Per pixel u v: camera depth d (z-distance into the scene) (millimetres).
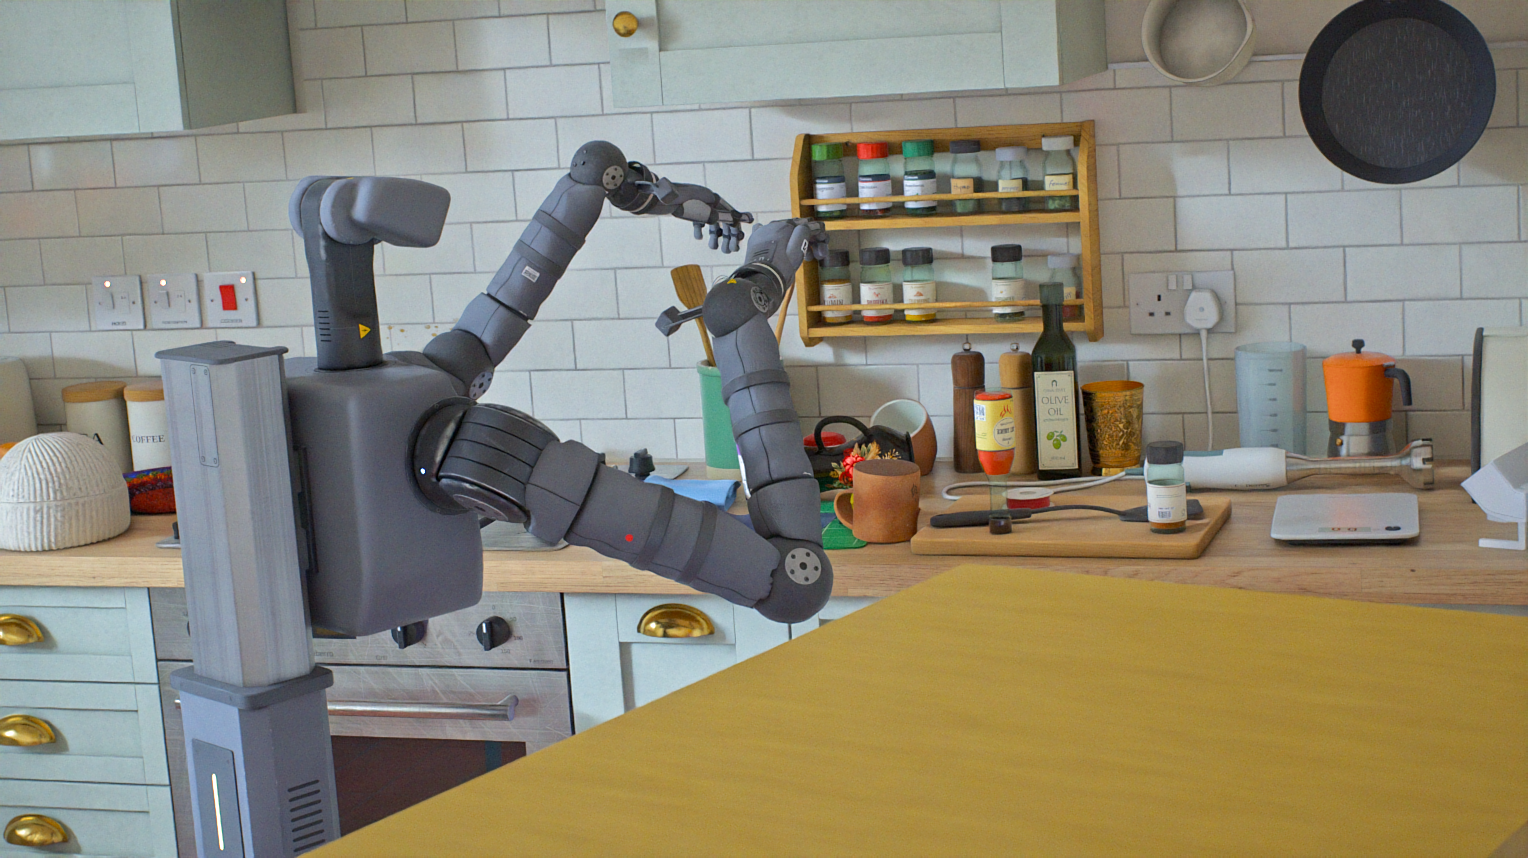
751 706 961
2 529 3432
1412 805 804
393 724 3314
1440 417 3395
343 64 3794
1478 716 889
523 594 3220
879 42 3205
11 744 3477
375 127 3797
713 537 2628
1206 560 2936
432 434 2629
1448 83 3236
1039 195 3435
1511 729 872
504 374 3807
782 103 3595
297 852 2661
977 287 3558
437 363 3159
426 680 3287
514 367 3800
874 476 3106
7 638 3448
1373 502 3092
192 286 3932
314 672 2676
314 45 3803
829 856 794
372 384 2622
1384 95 3261
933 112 3530
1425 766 840
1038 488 3209
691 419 3728
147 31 3521
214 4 3613
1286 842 779
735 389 2731
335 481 2637
